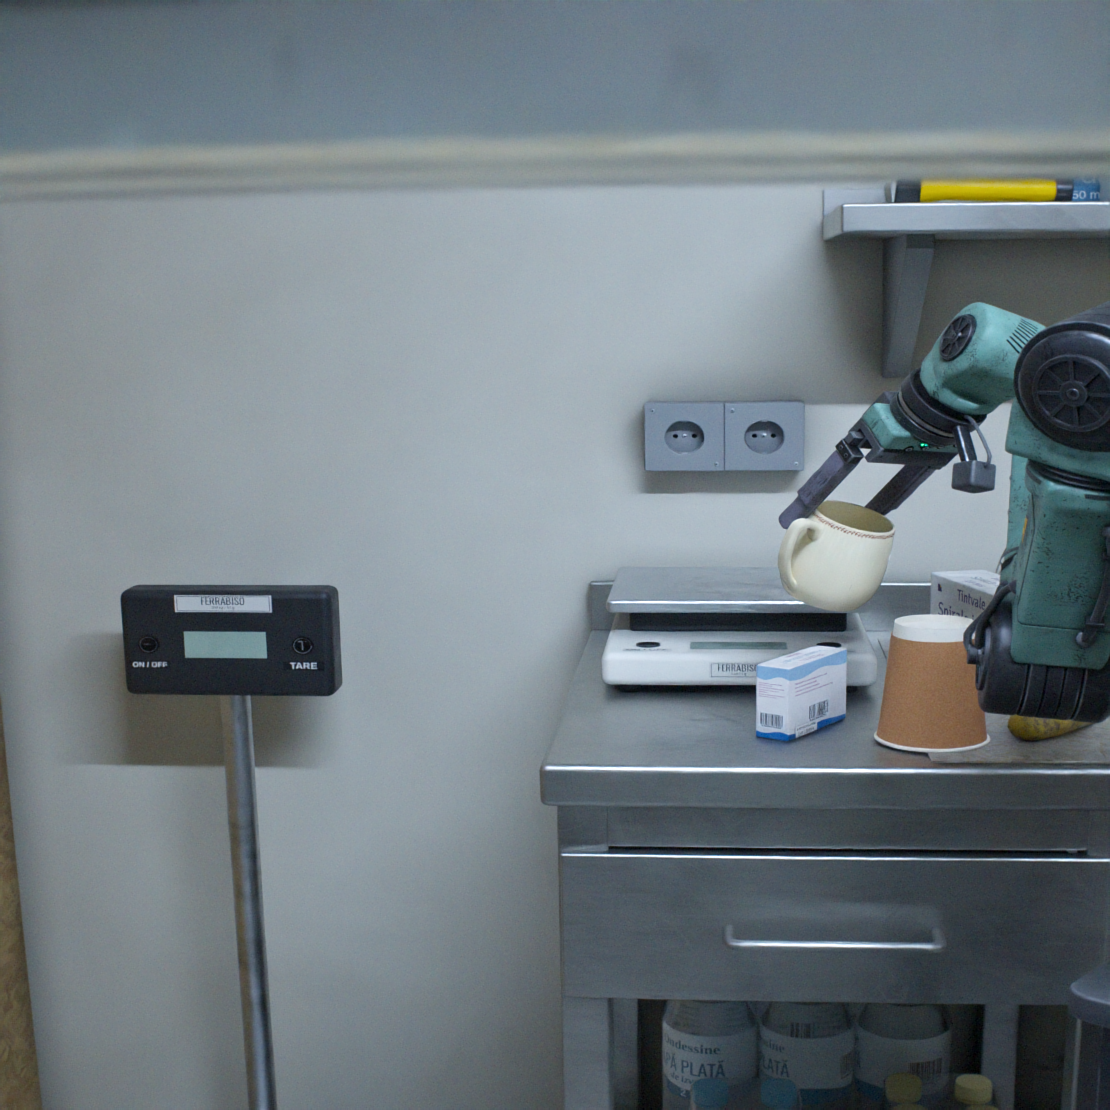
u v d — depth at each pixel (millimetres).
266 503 1906
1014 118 124
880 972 1385
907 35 123
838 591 1414
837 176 152
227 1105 2057
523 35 125
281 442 1891
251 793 1853
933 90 124
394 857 1974
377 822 1967
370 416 1876
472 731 1936
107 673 1962
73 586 1945
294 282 1855
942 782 1324
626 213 1809
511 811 1950
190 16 126
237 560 1922
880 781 1328
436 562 1901
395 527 1898
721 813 1383
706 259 1811
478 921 1980
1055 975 1372
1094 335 987
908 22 123
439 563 1901
